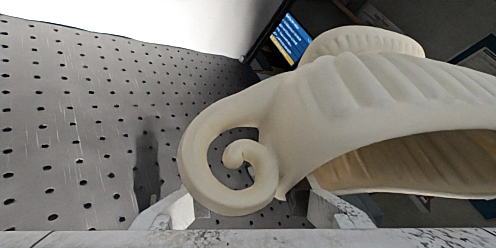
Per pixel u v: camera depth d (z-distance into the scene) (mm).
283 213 660
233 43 1061
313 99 88
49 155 406
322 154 76
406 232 61
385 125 73
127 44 730
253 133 830
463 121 82
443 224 1307
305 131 81
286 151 89
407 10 1325
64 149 427
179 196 89
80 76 550
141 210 438
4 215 326
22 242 57
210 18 862
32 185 366
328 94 83
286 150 89
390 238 58
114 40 711
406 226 1450
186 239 58
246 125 117
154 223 73
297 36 1628
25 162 380
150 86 670
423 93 88
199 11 812
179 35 862
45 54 532
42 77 491
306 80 99
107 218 397
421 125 75
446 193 171
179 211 88
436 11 1230
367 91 81
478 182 178
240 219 559
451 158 195
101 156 459
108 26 692
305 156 80
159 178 502
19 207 341
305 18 1829
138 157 505
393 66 96
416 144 200
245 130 812
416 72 95
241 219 561
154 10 716
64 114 469
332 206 84
